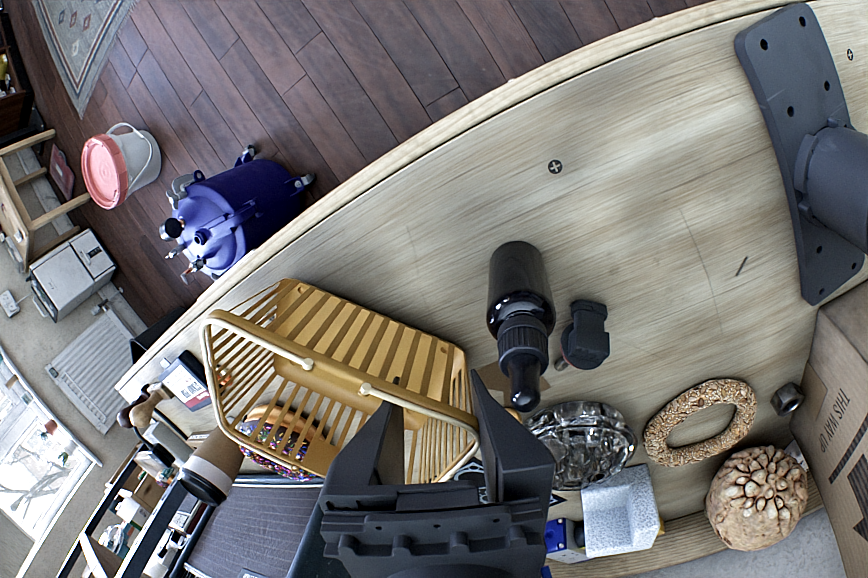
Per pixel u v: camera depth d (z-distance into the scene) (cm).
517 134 15.8
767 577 21.6
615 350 22.0
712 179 14.3
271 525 35.6
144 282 163.3
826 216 10.2
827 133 8.8
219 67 92.0
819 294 14.5
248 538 35.3
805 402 19.1
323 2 77.4
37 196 127.6
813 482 24.0
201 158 113.9
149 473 91.7
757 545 18.0
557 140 15.5
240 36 85.1
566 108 14.5
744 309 17.9
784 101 9.8
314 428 32.8
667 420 23.0
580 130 15.0
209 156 112.9
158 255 148.5
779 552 22.9
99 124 108.9
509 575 10.2
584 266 19.1
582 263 19.0
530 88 14.4
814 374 17.3
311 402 32.1
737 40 9.5
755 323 18.2
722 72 11.0
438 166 17.5
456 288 21.7
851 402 12.1
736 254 16.2
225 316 16.1
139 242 146.4
